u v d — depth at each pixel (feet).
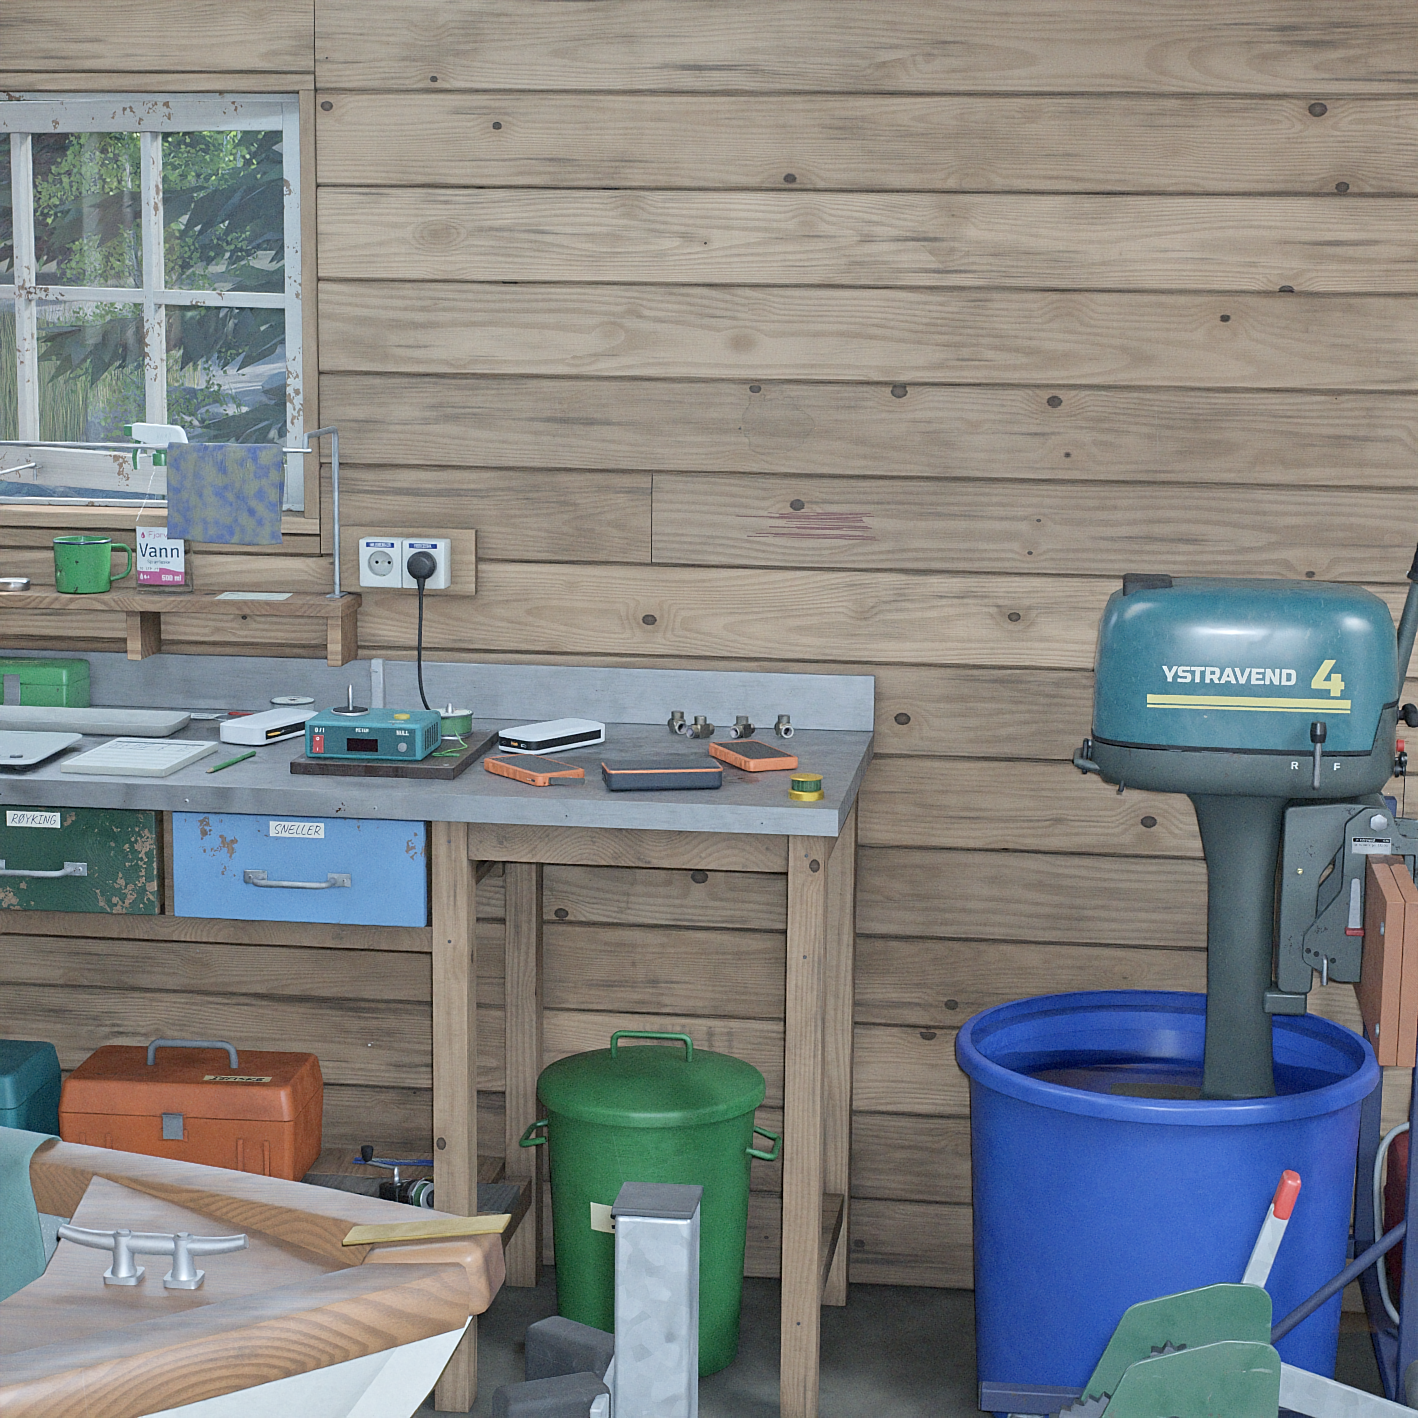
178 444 13.928
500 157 14.187
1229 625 12.432
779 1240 14.902
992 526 14.160
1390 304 13.734
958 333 14.028
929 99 13.867
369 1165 14.647
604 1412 6.182
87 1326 6.214
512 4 14.057
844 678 14.318
